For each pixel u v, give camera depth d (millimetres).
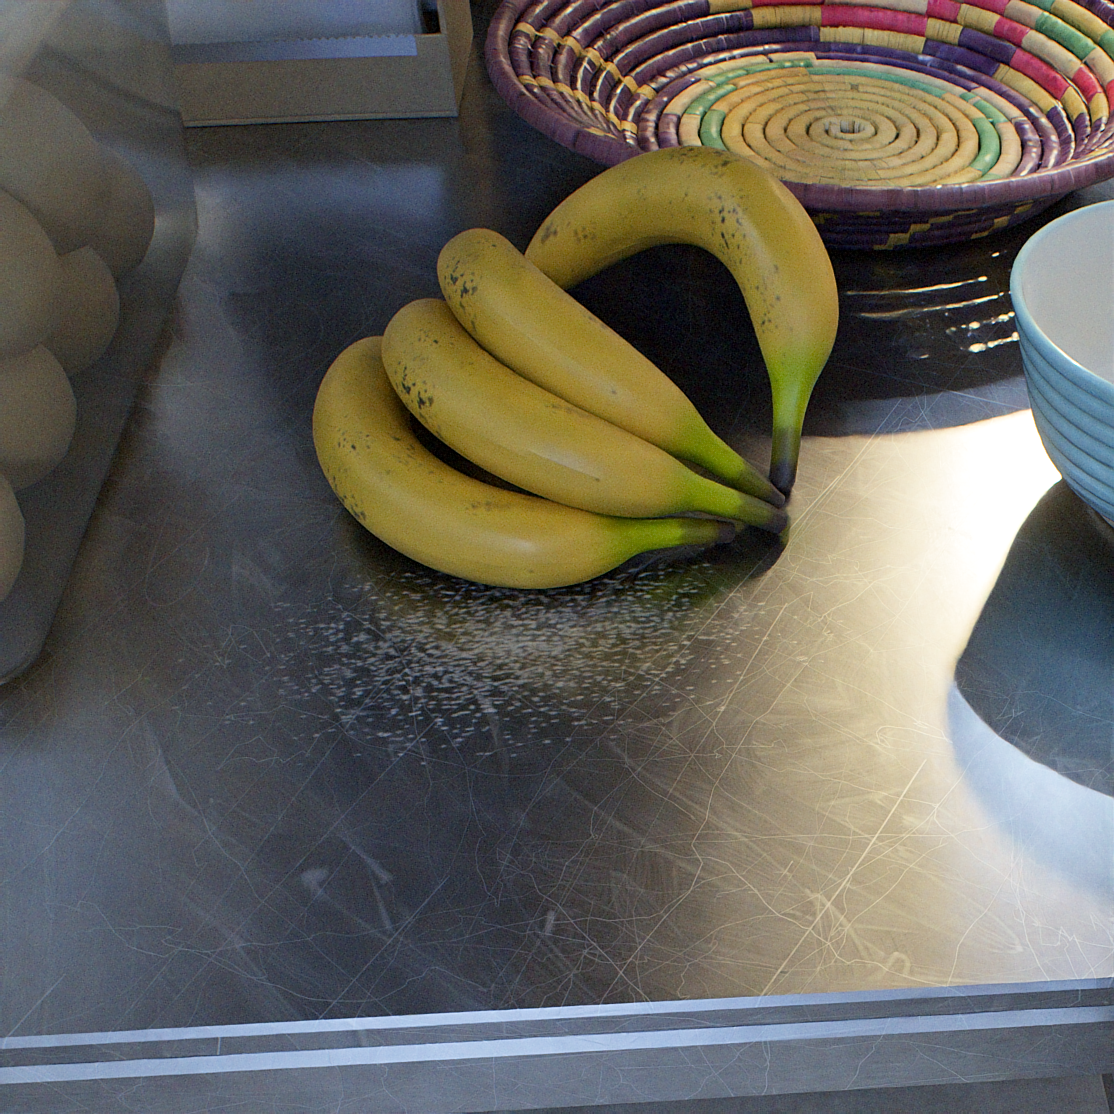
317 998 386
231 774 431
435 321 480
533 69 627
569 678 461
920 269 621
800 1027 403
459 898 407
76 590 476
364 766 435
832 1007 397
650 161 529
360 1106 408
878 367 574
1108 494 477
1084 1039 419
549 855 418
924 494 526
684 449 482
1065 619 489
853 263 621
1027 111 703
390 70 670
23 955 389
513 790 432
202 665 457
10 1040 374
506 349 468
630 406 465
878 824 431
